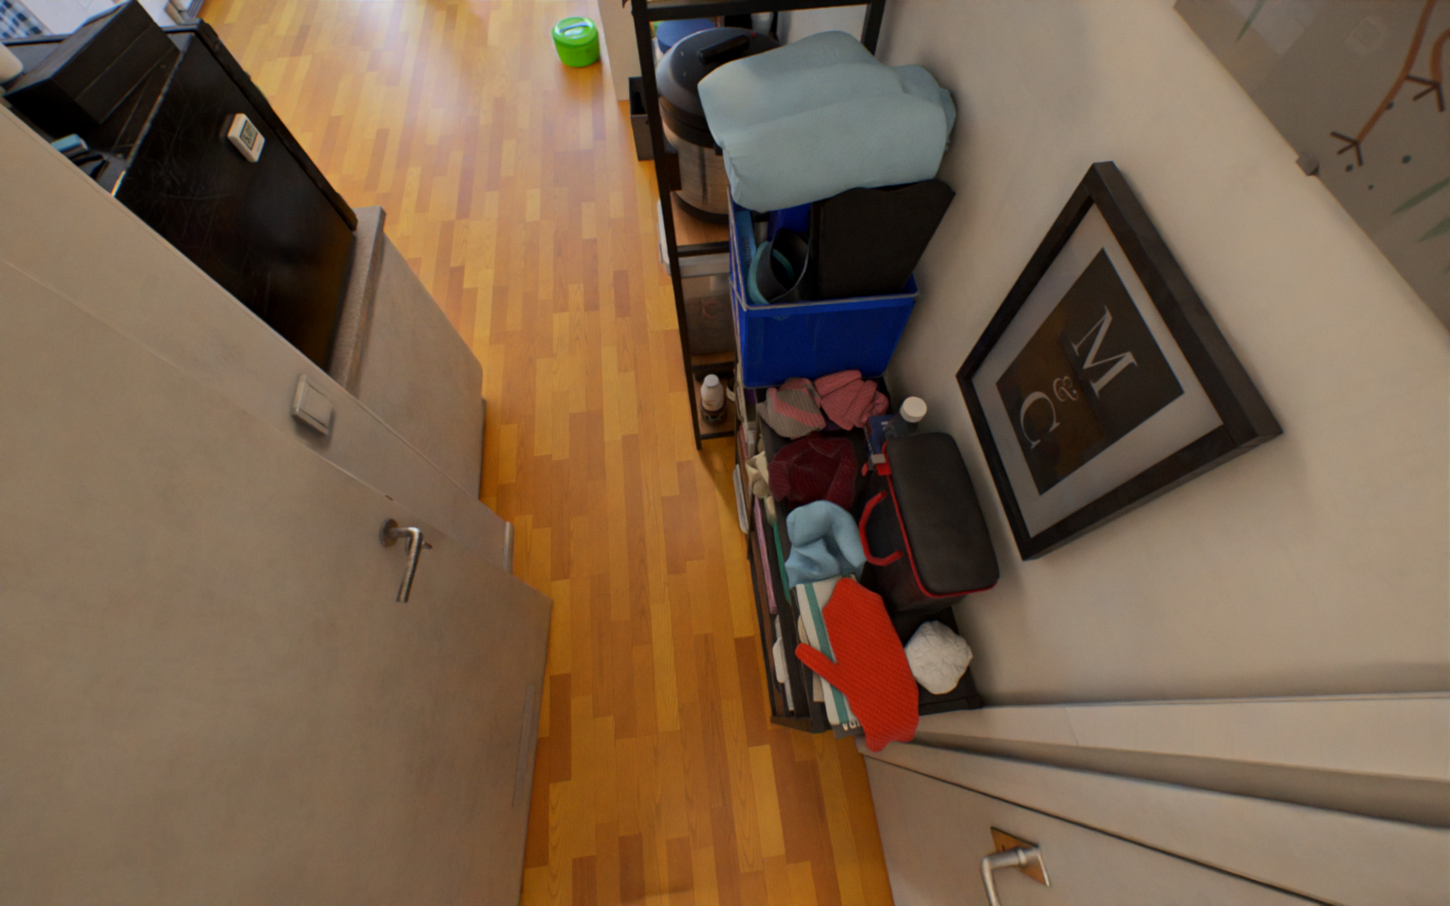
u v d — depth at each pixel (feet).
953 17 2.276
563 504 6.822
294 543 2.588
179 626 2.040
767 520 3.902
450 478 5.273
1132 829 1.742
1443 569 0.950
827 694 2.606
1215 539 1.375
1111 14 1.494
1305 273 1.105
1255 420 1.168
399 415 4.951
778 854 5.289
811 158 2.140
